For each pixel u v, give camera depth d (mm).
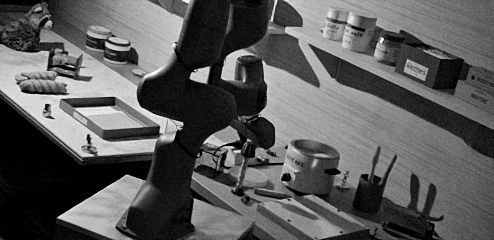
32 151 4064
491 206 2557
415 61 2553
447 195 2674
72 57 3504
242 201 2614
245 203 2611
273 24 3185
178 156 2205
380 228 2664
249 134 2659
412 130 2765
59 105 3153
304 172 2752
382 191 2747
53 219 3525
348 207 2766
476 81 2426
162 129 3185
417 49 2546
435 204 2709
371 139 2895
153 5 3806
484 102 2401
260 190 2703
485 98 2398
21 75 3306
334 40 2848
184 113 2170
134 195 2420
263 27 2348
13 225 3609
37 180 3787
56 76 3407
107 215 2267
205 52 2147
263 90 2480
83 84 3475
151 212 2187
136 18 3908
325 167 2750
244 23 2325
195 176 2729
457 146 2639
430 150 2716
